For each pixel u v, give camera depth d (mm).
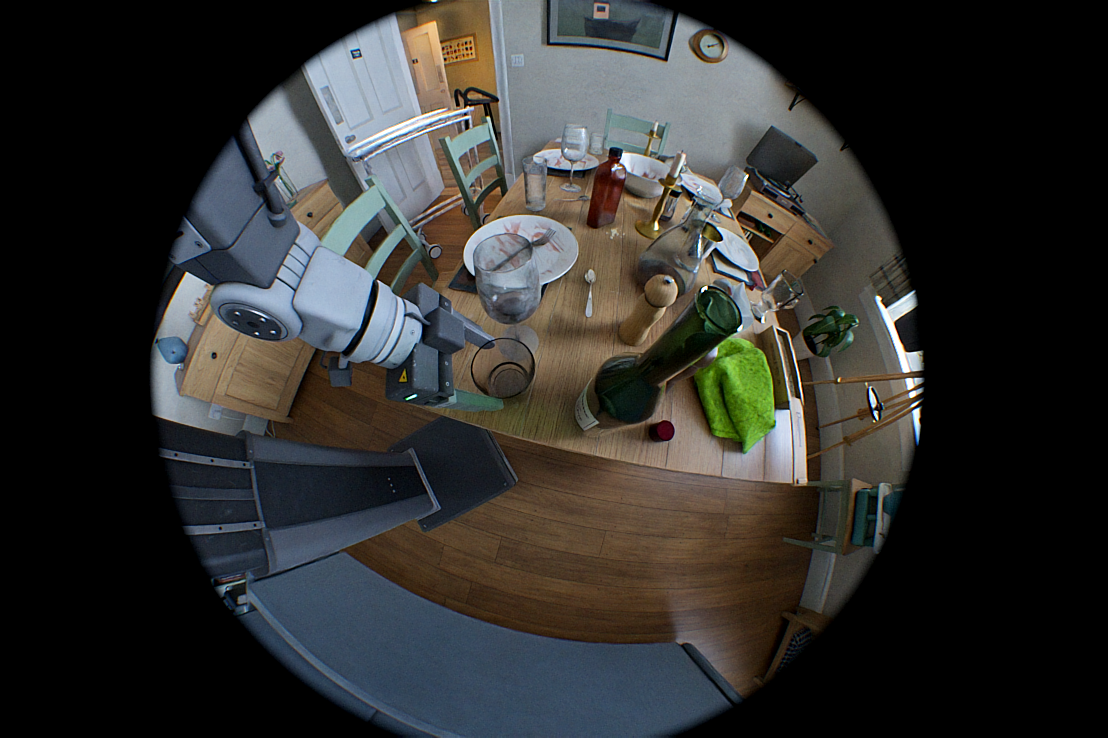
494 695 317
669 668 428
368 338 136
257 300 65
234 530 117
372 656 313
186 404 449
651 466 336
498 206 587
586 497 982
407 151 1287
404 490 627
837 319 796
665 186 397
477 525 938
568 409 373
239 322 70
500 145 2531
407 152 1293
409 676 299
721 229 544
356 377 1212
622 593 793
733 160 942
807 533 752
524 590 819
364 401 1157
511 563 871
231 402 631
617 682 395
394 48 525
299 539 216
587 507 965
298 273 88
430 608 673
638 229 536
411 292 200
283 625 219
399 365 178
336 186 1153
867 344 655
